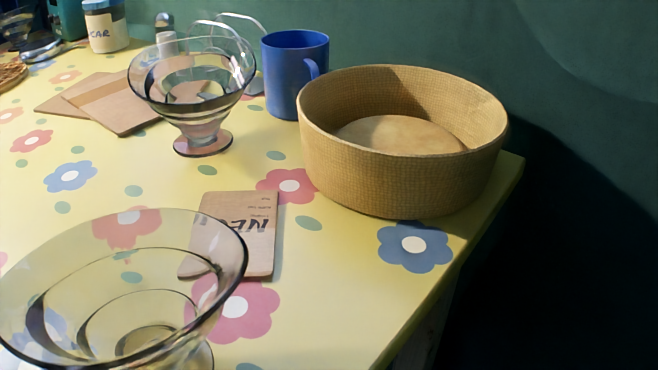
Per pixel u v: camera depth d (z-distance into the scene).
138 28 0.883
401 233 0.360
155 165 0.440
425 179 0.339
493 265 0.599
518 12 0.426
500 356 0.669
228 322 0.283
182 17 0.771
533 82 0.452
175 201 0.390
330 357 0.263
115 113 0.525
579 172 0.463
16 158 0.451
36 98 0.598
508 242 0.567
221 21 0.711
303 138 0.393
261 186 0.412
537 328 0.598
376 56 0.563
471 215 0.381
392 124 0.457
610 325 0.517
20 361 0.240
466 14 0.463
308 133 0.372
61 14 0.812
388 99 0.503
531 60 0.443
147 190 0.403
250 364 0.257
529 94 0.462
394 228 0.365
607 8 0.367
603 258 0.487
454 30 0.481
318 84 0.450
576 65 0.414
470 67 0.491
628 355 0.516
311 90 0.440
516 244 0.560
